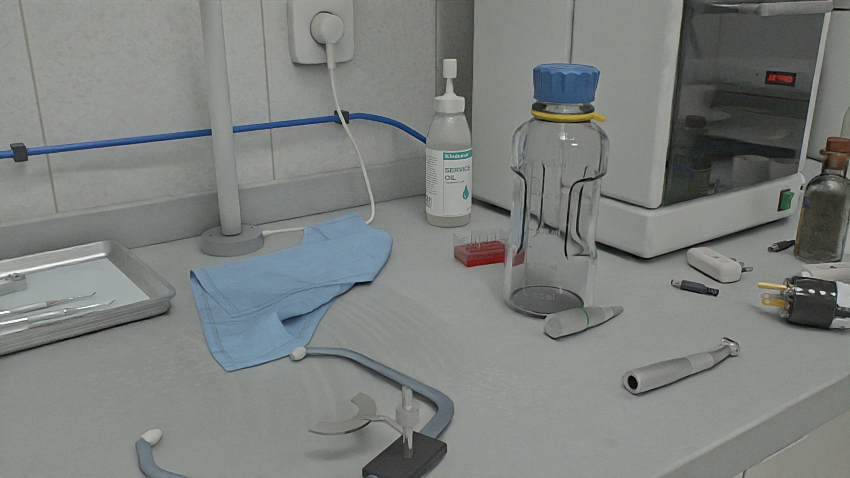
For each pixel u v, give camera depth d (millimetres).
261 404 523
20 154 746
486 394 535
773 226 902
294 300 658
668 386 545
